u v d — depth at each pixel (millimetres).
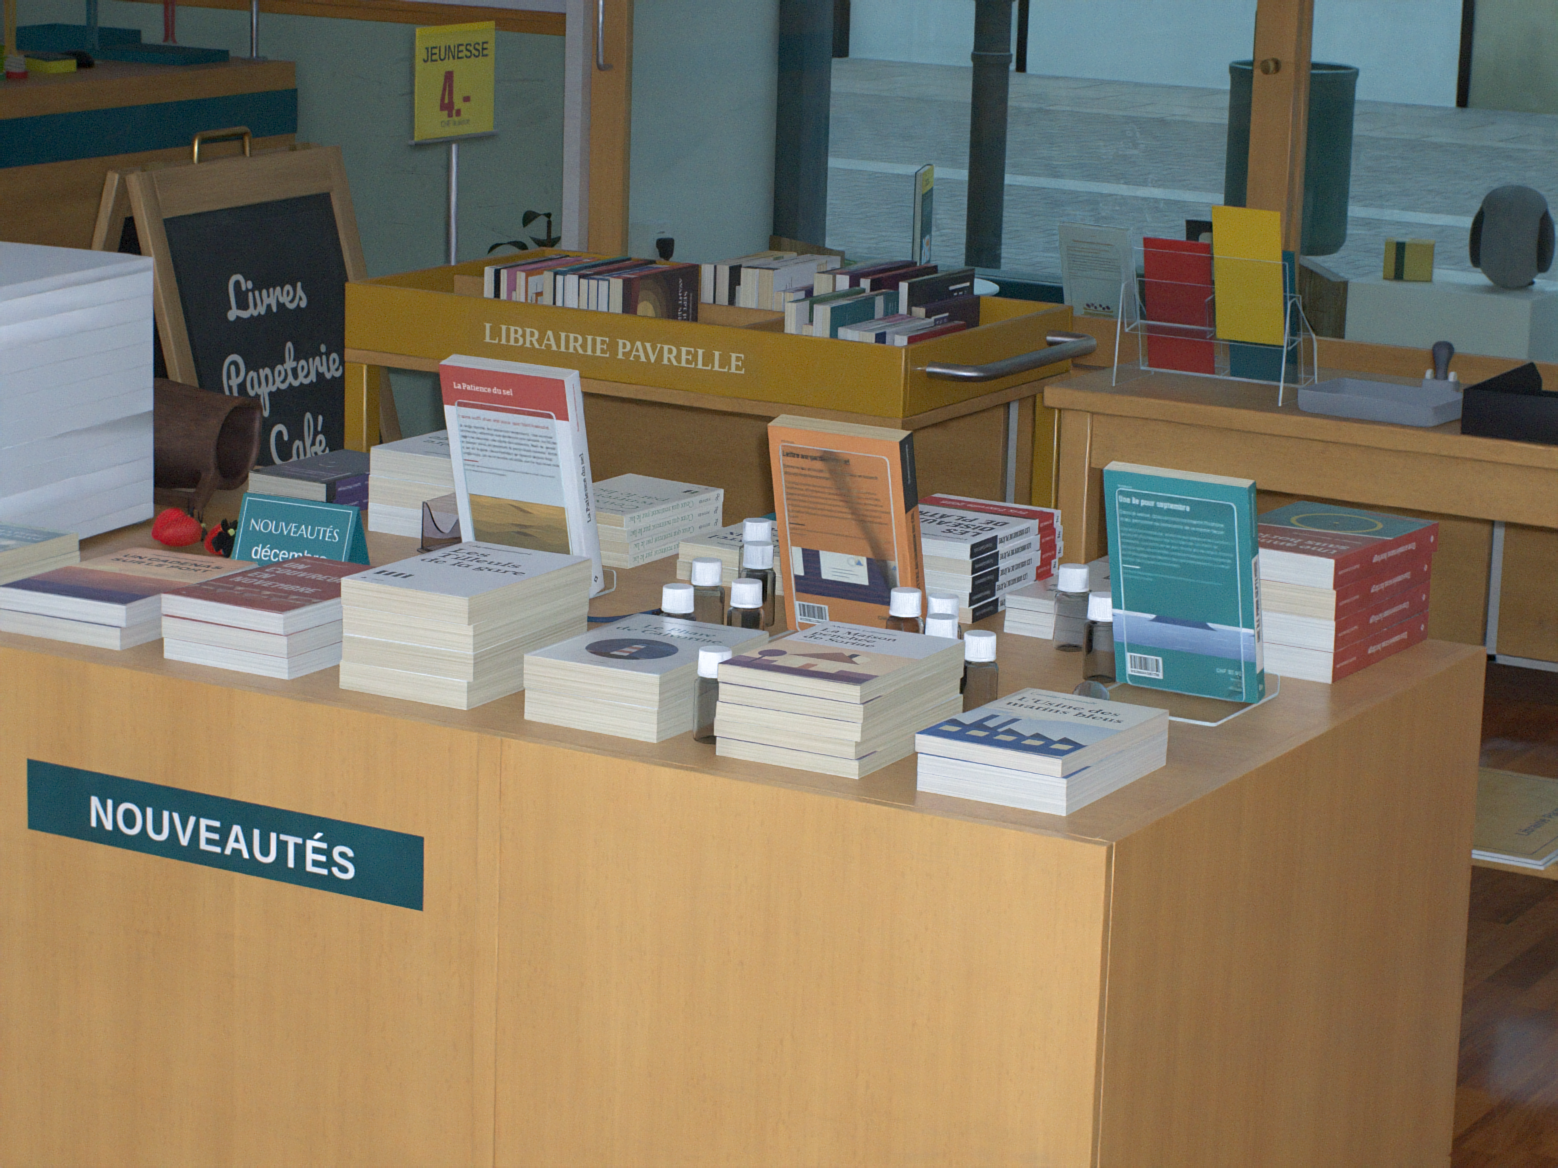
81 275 4201
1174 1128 3447
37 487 4173
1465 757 3984
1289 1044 3662
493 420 4042
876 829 3346
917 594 3773
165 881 3746
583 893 3508
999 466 7563
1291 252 5385
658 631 3677
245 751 3672
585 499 4039
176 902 3744
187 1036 3765
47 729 3788
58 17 9269
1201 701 3735
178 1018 3767
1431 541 3980
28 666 3786
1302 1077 3703
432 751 3564
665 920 3469
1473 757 4005
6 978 3868
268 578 3841
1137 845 3295
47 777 3797
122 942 3786
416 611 3622
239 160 6358
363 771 3607
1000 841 3288
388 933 3624
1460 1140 4916
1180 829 3370
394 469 4358
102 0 9196
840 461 3845
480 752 3533
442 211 8821
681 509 4315
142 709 3725
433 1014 3614
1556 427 5145
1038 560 4152
